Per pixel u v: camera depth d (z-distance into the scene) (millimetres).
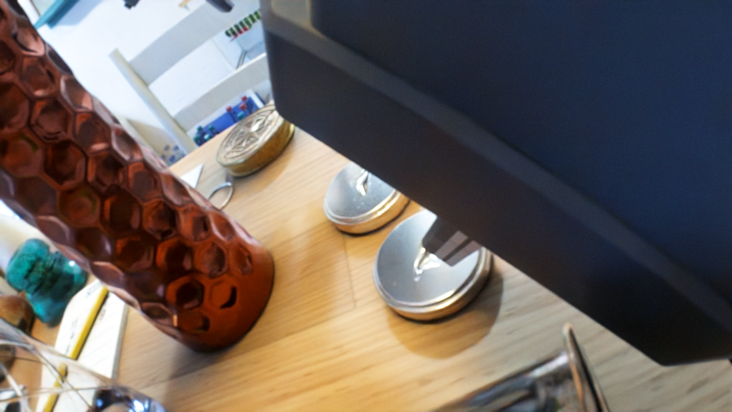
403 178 65
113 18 1543
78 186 130
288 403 155
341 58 52
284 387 162
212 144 383
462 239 100
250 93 1587
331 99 59
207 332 181
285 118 73
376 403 139
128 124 1876
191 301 172
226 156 303
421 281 152
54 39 1526
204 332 181
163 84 1805
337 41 52
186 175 363
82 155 131
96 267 150
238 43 1709
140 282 159
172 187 171
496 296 145
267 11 54
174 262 164
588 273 53
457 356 137
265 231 243
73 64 1629
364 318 167
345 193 210
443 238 108
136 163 152
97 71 1683
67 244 139
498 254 66
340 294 182
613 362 108
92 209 137
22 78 110
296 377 163
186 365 198
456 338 142
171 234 161
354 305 174
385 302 168
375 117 56
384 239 179
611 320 59
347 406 143
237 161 288
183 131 837
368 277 181
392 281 159
